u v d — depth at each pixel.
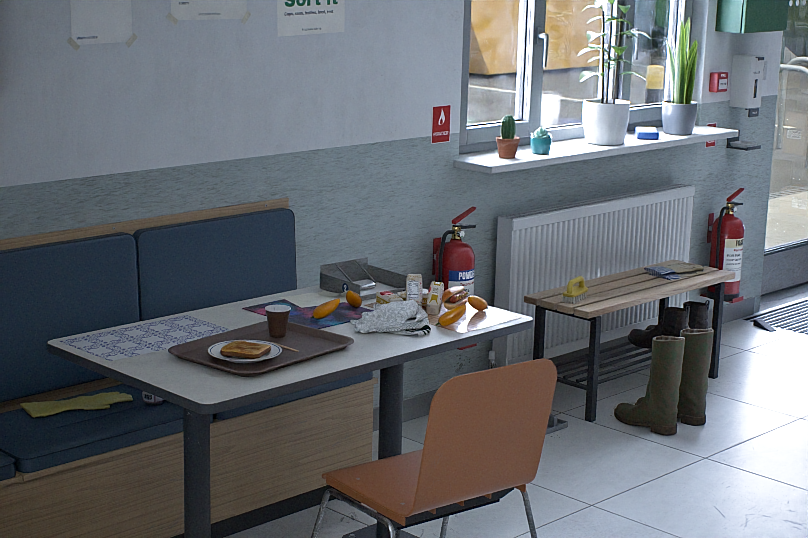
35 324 4.272
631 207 6.201
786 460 5.279
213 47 4.628
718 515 4.768
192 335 3.978
